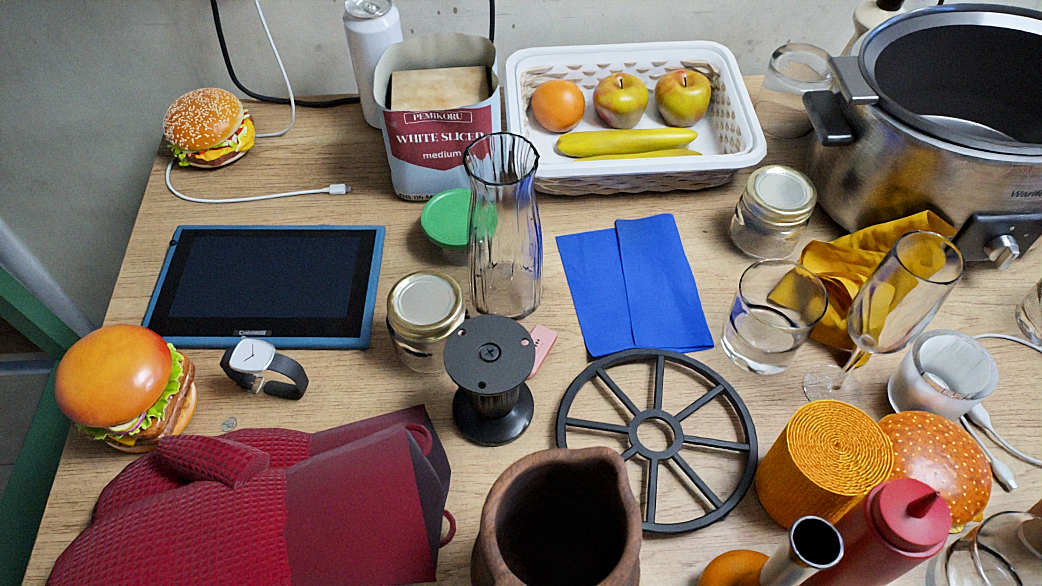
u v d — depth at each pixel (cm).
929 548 47.5
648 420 71.4
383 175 90.9
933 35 81.8
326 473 60.9
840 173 79.9
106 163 111.7
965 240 76.0
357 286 79.6
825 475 58.0
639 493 67.2
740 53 102.1
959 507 60.6
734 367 74.7
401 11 93.7
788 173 79.4
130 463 66.5
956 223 75.4
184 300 78.7
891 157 73.2
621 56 94.3
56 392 63.7
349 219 86.7
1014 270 81.6
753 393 73.0
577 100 91.7
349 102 98.5
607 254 83.2
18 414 155.3
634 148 90.7
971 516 60.9
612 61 94.7
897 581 62.4
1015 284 80.4
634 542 47.1
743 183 89.6
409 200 88.4
